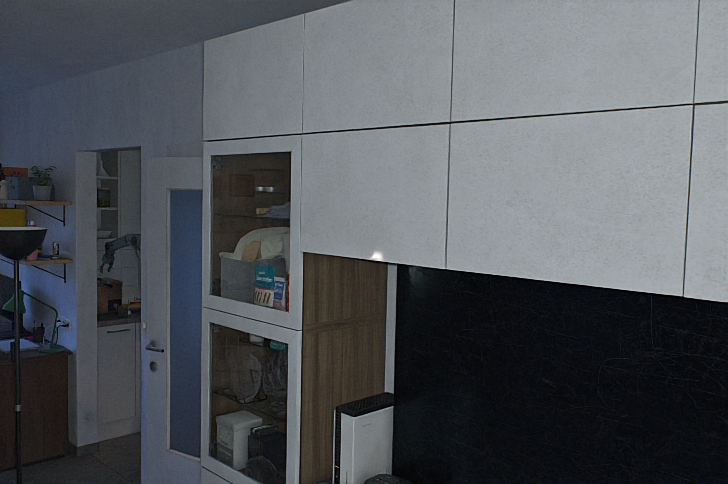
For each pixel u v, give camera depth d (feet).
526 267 5.207
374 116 6.321
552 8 4.981
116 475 14.301
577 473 5.934
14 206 17.772
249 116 7.747
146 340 12.693
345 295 7.689
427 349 7.121
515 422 6.373
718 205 4.212
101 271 16.358
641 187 4.550
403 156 6.078
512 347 6.370
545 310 6.107
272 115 7.437
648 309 5.440
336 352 7.649
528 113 5.154
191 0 8.597
